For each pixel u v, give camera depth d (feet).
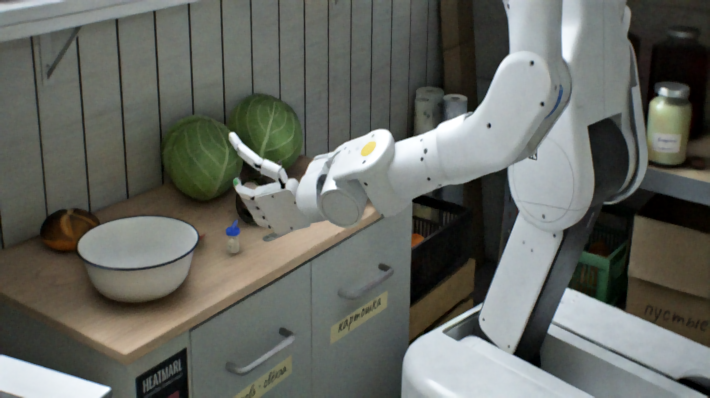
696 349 5.995
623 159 5.438
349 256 6.138
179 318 4.954
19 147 5.687
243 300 5.330
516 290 5.792
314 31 7.822
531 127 4.470
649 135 7.660
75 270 5.436
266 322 5.533
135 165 6.460
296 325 5.785
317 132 8.089
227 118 7.135
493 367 5.759
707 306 7.711
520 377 5.665
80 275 5.381
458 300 8.491
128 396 4.722
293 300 5.715
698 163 7.597
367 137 5.082
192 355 5.053
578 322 6.274
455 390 5.528
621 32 5.374
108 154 6.254
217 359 5.228
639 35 8.828
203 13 6.746
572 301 6.527
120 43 6.180
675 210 8.731
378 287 6.500
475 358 5.847
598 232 9.337
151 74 6.441
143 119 6.449
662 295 7.917
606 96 5.333
